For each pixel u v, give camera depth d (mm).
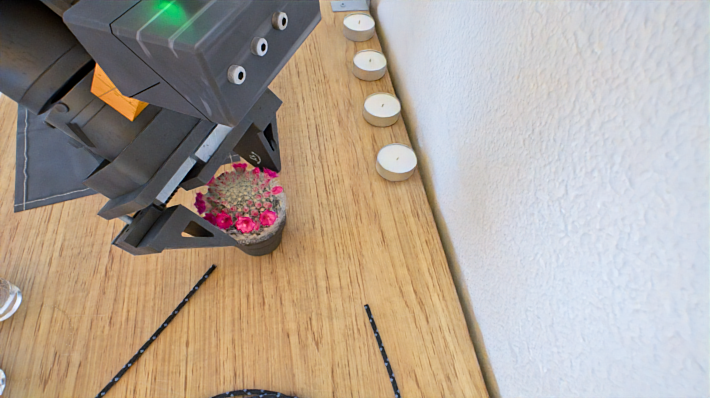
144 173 194
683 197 128
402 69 430
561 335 204
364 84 438
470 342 300
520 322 244
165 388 273
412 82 400
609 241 163
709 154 118
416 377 285
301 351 290
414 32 375
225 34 102
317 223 345
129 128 199
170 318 294
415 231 346
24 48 171
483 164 267
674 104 127
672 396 142
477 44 254
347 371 285
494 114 243
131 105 181
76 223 334
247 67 116
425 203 361
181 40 96
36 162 363
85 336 288
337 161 381
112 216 223
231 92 113
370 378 283
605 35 151
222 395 269
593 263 174
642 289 149
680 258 132
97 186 219
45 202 342
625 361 162
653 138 136
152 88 119
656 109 134
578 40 166
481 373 290
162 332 292
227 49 104
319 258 328
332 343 294
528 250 224
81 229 332
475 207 288
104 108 191
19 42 169
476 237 293
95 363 279
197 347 288
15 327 289
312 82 435
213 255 325
